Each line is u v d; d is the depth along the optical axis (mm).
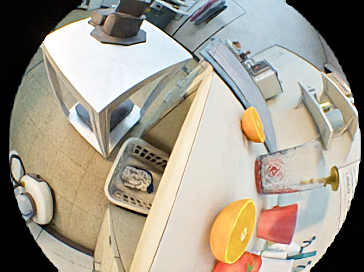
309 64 407
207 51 177
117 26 141
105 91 164
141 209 584
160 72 289
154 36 288
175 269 57
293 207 136
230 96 198
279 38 820
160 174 995
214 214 100
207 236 87
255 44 1221
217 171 116
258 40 1115
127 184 685
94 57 146
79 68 123
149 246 65
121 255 158
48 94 381
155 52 269
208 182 104
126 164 825
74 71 116
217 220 81
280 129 627
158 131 684
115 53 183
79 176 559
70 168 521
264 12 499
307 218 224
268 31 831
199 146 106
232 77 218
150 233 75
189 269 64
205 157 108
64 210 388
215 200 105
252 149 208
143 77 225
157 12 812
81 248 324
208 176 105
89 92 142
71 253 196
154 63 256
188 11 1004
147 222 88
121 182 764
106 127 256
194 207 87
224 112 159
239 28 1068
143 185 725
